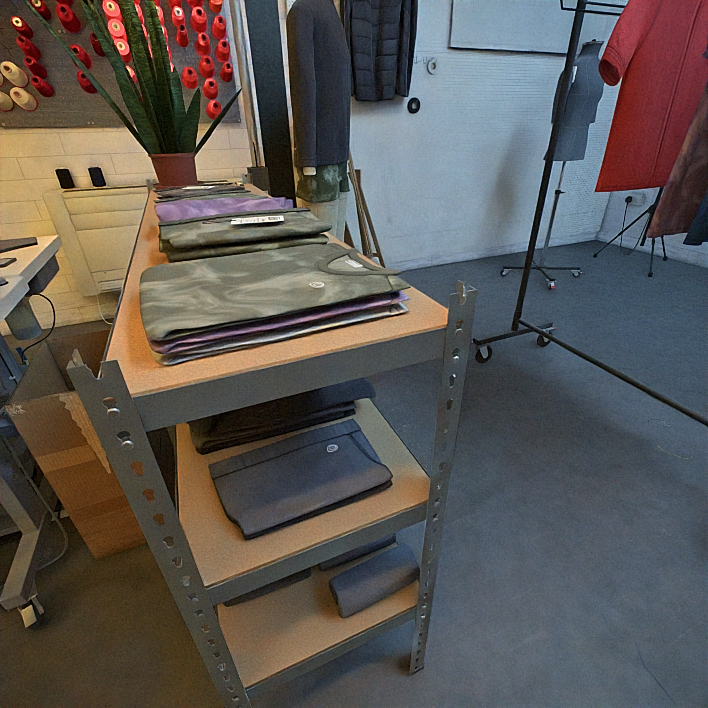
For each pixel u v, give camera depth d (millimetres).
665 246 3561
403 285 465
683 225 1196
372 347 424
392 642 963
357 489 594
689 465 1435
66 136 2151
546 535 1203
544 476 1404
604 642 954
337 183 1859
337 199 1908
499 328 2419
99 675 916
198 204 854
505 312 2620
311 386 416
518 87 3017
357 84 2460
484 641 961
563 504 1300
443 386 494
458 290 472
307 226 654
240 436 705
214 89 2190
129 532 1161
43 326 2528
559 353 2144
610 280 3103
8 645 974
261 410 704
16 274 1099
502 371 2000
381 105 2689
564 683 886
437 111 2858
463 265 3504
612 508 1282
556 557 1142
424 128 2878
